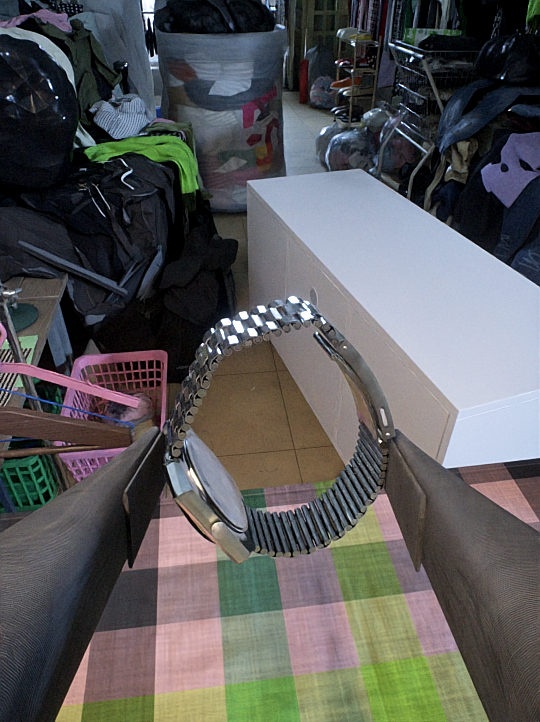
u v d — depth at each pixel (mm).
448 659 320
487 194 2068
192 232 1948
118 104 2453
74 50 2267
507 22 2607
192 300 1748
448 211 2373
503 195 1951
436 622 338
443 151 2400
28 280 1608
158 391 1878
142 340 1828
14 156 1508
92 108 2347
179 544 384
